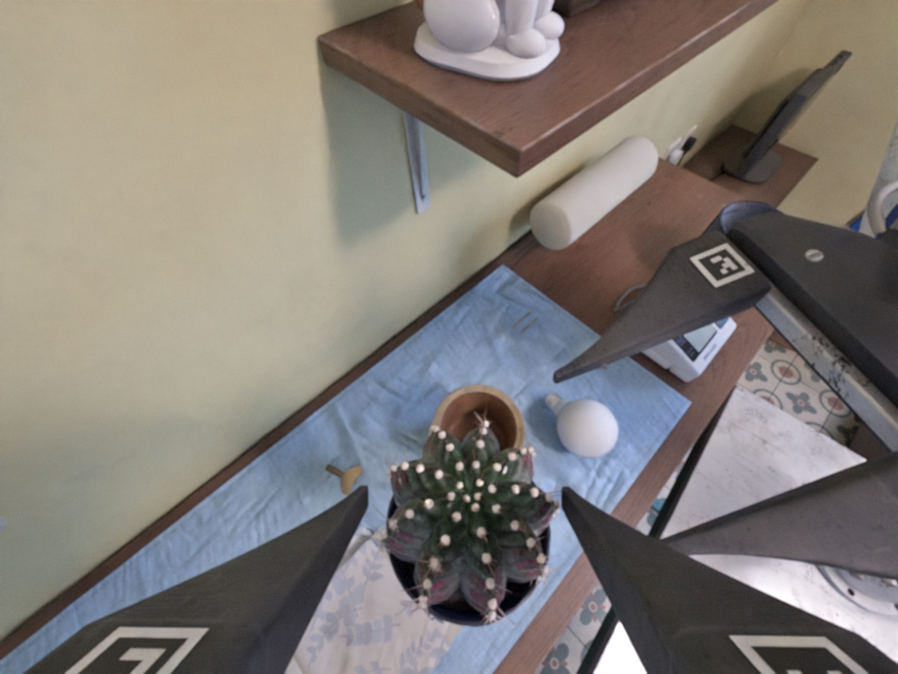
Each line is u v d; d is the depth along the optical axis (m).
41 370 0.265
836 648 0.063
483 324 0.610
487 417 0.523
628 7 0.269
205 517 0.464
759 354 1.555
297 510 0.467
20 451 0.292
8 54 0.170
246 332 0.380
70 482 0.344
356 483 0.483
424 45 0.222
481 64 0.211
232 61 0.230
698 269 0.157
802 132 1.375
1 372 0.249
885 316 0.129
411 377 0.561
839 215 1.445
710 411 0.530
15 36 0.168
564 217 0.551
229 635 0.067
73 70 0.187
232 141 0.258
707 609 0.073
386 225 0.426
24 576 0.378
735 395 0.614
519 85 0.213
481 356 0.579
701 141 1.323
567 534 0.450
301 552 0.095
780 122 1.057
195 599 0.076
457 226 0.535
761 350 1.564
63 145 0.201
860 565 0.107
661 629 0.072
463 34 0.202
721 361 0.571
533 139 0.185
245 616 0.071
